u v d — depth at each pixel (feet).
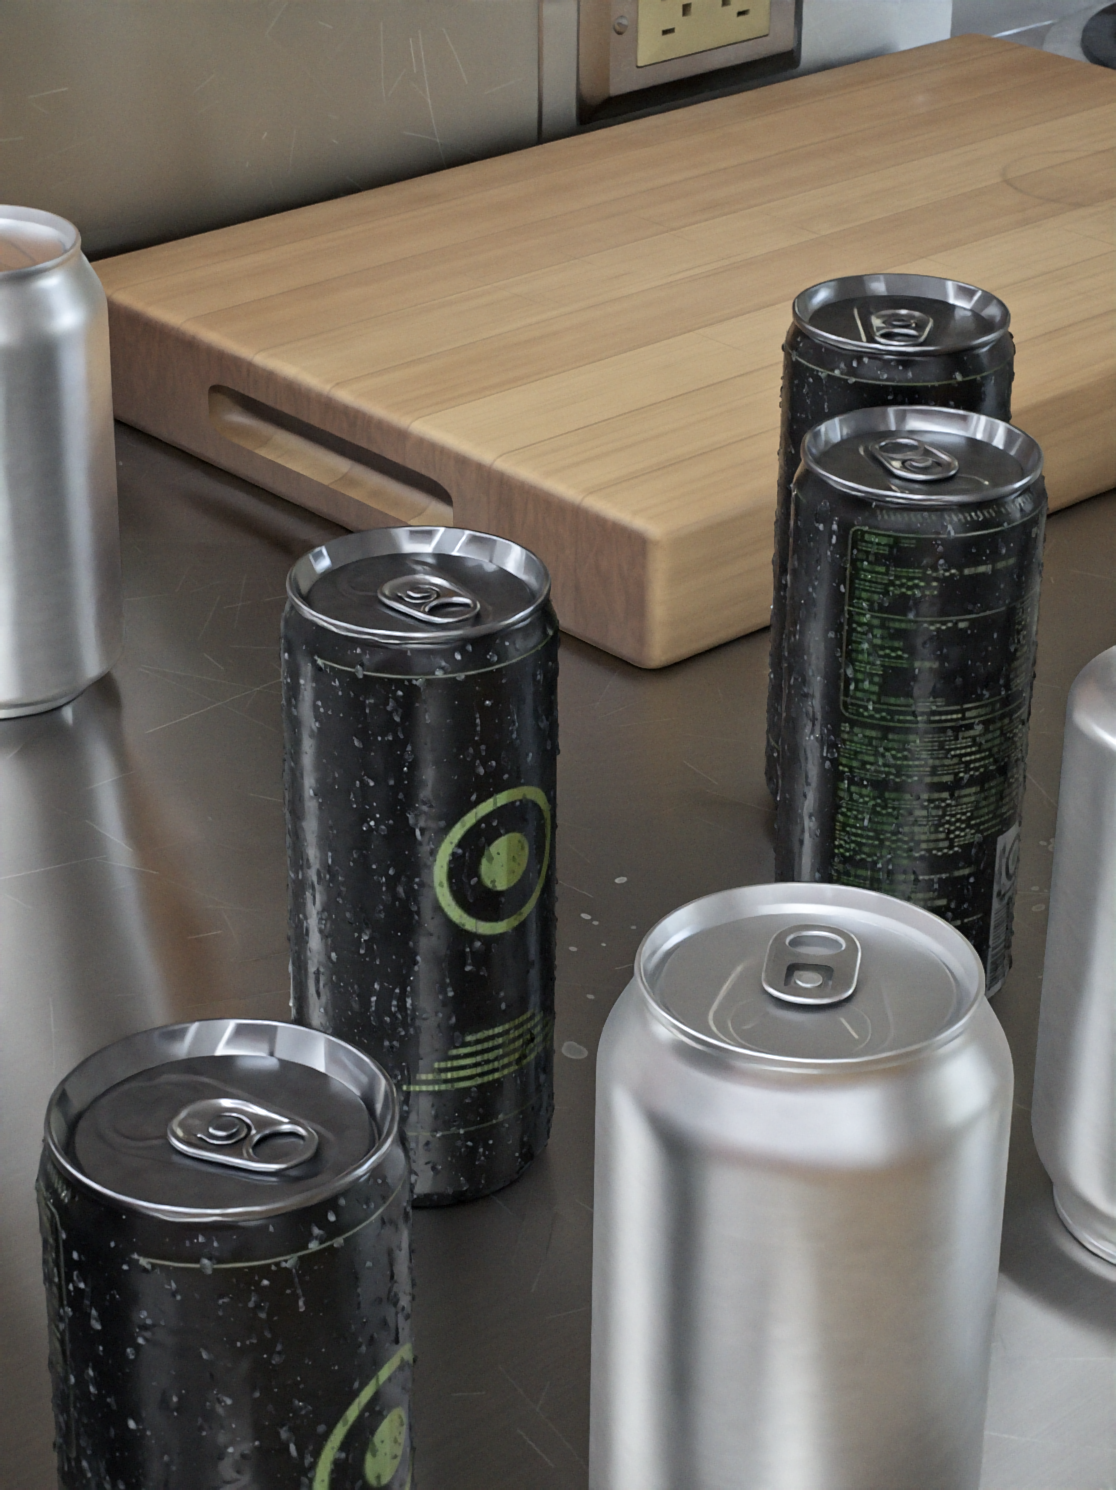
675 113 3.972
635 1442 1.809
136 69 3.515
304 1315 1.545
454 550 2.190
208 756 2.817
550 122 3.948
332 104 3.712
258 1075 1.634
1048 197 3.707
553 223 3.611
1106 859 2.065
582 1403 2.064
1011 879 2.428
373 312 3.361
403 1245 1.594
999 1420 2.054
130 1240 1.527
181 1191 1.547
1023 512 2.277
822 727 2.346
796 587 2.336
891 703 2.311
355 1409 1.589
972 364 2.513
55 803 2.741
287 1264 1.528
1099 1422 2.053
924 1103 1.695
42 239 2.796
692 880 2.640
